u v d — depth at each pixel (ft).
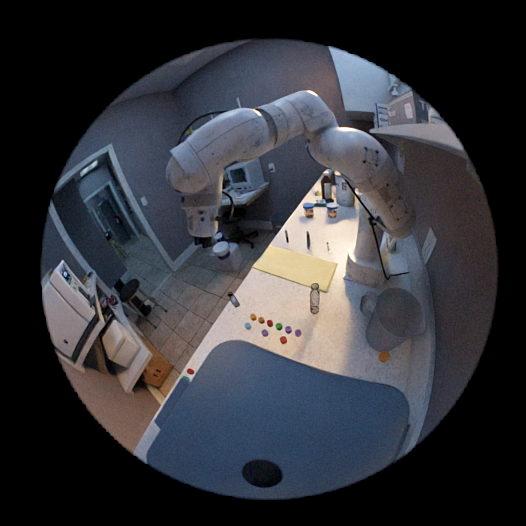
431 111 0.171
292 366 0.552
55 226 1.937
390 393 0.366
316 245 2.159
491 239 0.237
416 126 0.250
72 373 0.880
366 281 1.525
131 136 3.587
